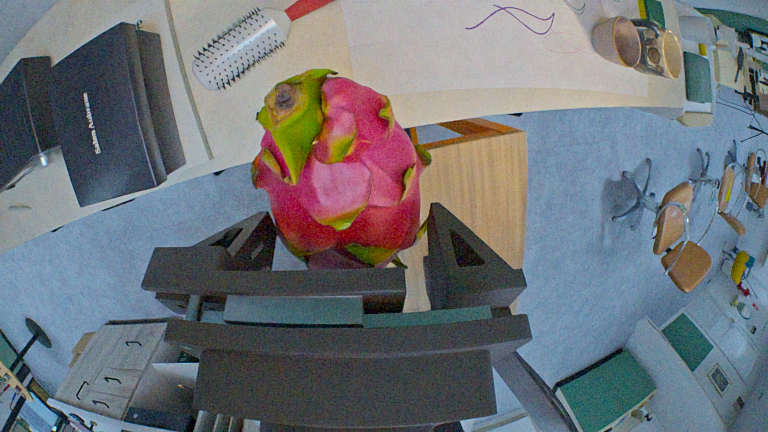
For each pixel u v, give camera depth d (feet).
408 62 1.165
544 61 1.137
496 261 0.340
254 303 0.261
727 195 3.193
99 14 0.914
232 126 1.261
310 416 0.199
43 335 6.267
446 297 0.335
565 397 7.153
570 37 1.062
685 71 1.114
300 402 0.206
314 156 0.287
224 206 4.568
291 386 0.215
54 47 0.928
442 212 0.402
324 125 0.274
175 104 1.139
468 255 0.374
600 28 0.926
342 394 0.208
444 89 1.219
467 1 1.028
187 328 0.240
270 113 0.238
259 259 0.392
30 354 7.118
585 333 6.783
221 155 1.317
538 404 0.893
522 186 1.461
